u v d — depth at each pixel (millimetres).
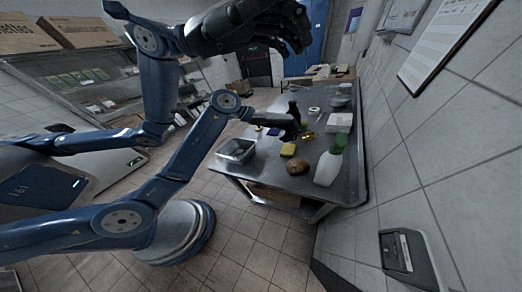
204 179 1684
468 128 171
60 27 1308
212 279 931
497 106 148
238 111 358
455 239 150
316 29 2671
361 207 405
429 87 265
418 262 164
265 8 199
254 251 1021
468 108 178
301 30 219
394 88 423
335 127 700
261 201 1112
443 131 205
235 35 272
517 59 143
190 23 246
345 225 492
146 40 274
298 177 543
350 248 398
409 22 444
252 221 1196
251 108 374
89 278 1044
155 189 311
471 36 206
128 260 1102
